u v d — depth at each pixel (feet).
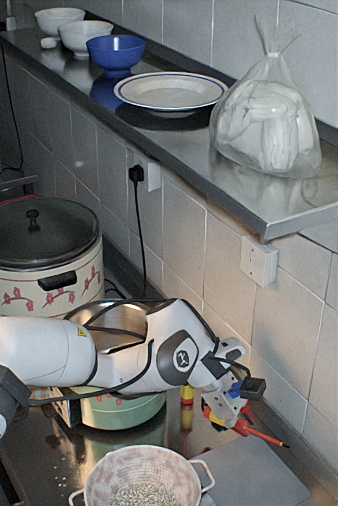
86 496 3.926
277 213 2.818
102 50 4.274
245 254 4.362
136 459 4.300
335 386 4.058
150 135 3.535
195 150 3.371
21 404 3.177
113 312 5.051
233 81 4.097
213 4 4.131
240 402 4.374
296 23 3.500
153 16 4.829
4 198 10.480
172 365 3.894
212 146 3.418
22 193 9.410
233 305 4.923
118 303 4.033
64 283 5.244
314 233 3.322
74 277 5.279
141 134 3.553
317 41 3.398
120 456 4.256
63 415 4.729
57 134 7.408
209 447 4.669
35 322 3.312
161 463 4.291
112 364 4.106
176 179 5.191
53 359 3.286
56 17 5.406
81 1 5.898
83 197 7.183
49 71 4.566
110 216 6.625
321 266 3.881
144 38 4.957
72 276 5.286
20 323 3.252
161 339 3.987
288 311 4.307
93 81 4.325
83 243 5.444
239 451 4.632
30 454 4.583
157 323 4.073
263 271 4.225
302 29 3.473
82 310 4.944
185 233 5.297
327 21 3.292
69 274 5.310
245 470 4.487
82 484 4.373
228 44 4.104
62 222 5.670
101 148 6.373
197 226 5.092
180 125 3.662
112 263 6.685
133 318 5.039
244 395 4.217
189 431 4.798
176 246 5.500
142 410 4.696
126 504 4.129
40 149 8.116
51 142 7.668
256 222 2.802
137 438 4.735
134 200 6.006
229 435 4.767
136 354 4.029
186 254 5.379
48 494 4.294
